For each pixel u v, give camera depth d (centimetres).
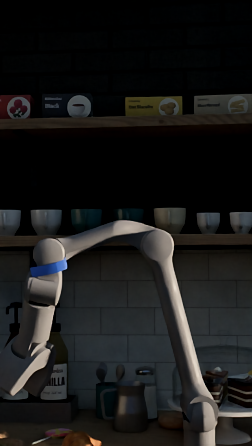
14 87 221.2
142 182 216.9
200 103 201.6
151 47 217.7
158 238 159.6
